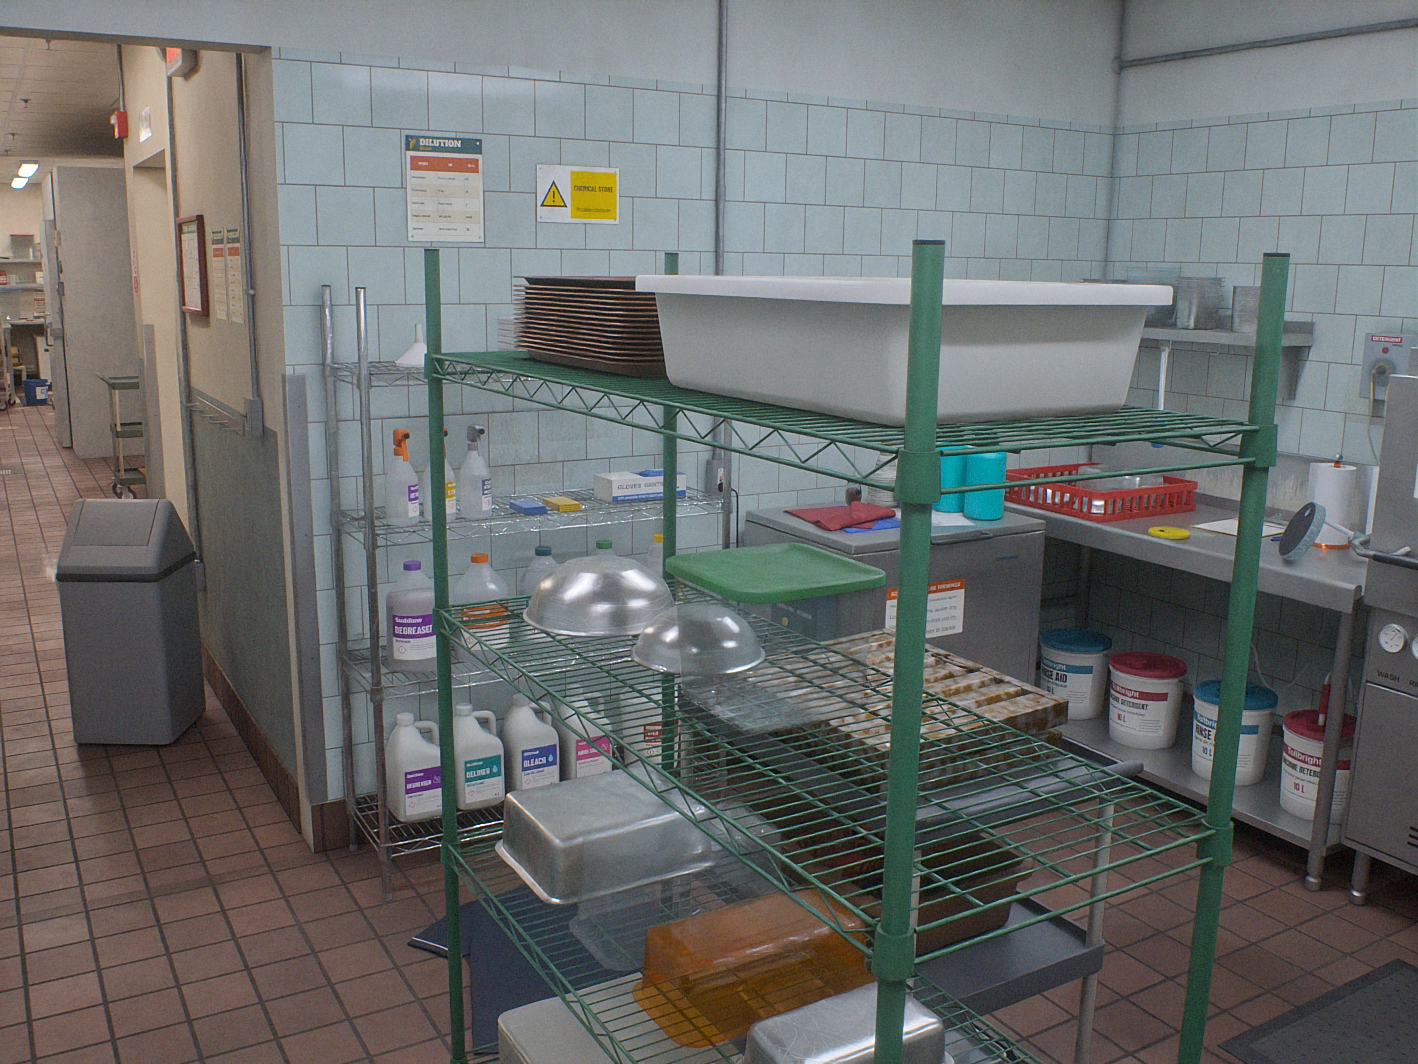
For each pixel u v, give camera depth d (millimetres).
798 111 3943
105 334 10592
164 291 5938
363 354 3029
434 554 2067
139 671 4278
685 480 3681
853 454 4303
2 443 11537
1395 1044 2707
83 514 4294
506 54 3440
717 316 1350
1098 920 2137
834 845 2508
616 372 1663
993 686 2221
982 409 1175
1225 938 3180
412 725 3439
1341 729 3328
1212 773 1292
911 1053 1530
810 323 1204
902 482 998
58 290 10490
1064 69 4466
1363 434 3920
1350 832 3307
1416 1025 2777
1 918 3183
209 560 4756
